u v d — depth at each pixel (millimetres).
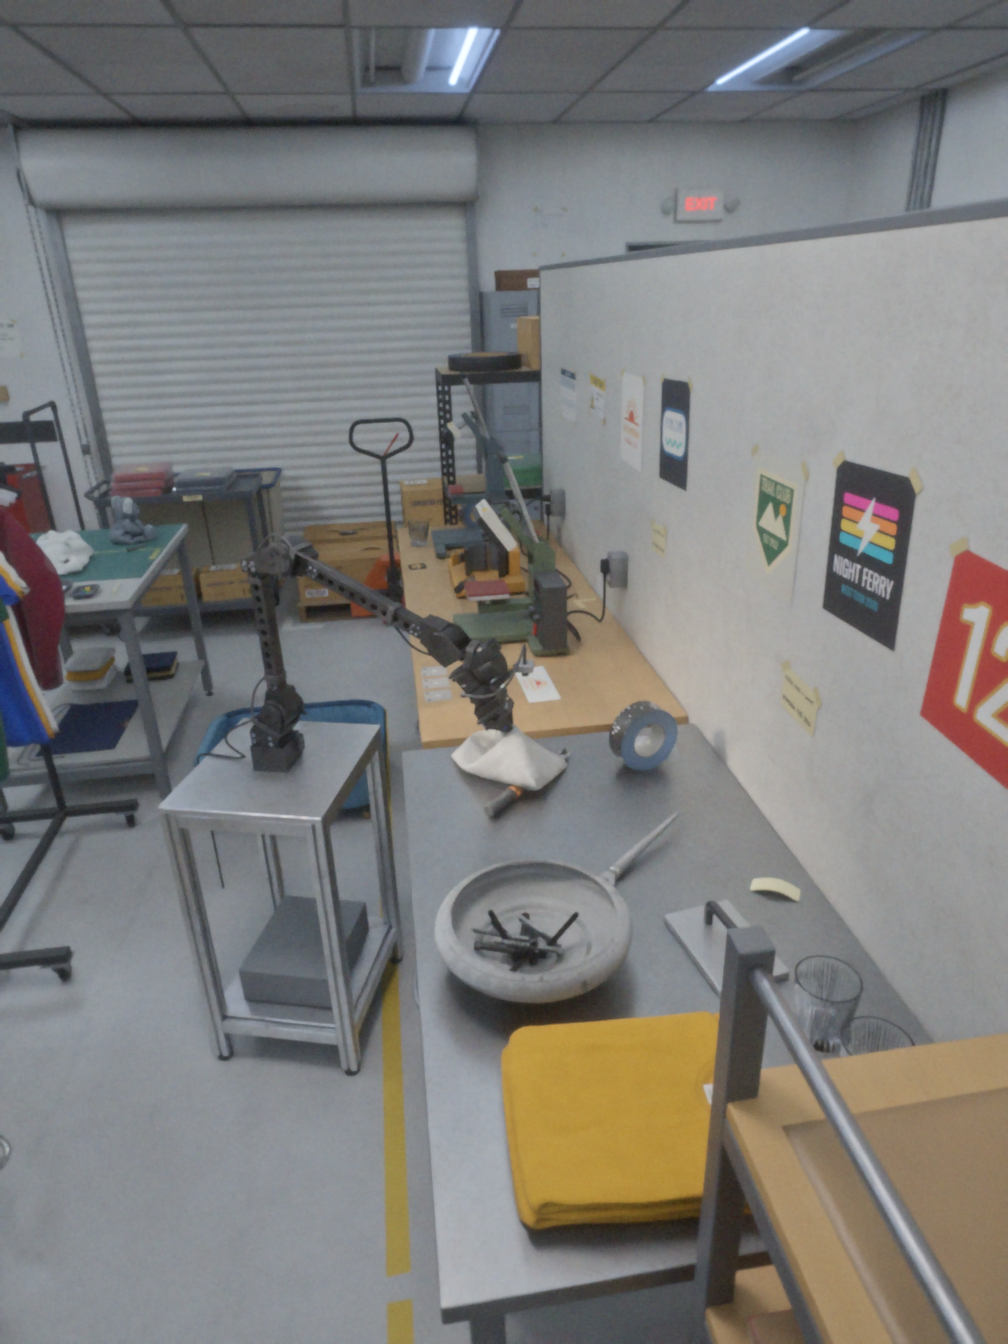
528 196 5522
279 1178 1955
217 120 4980
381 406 5855
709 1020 1168
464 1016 1257
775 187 5714
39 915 2817
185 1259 1798
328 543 5612
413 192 5156
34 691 2477
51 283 5262
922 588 1134
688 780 1831
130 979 2539
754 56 3921
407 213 5415
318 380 5740
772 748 1646
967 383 1014
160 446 5759
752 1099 725
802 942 1376
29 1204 1918
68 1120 2110
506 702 1805
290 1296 1725
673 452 2056
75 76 3882
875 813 1299
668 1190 951
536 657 2461
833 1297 583
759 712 1692
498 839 1656
